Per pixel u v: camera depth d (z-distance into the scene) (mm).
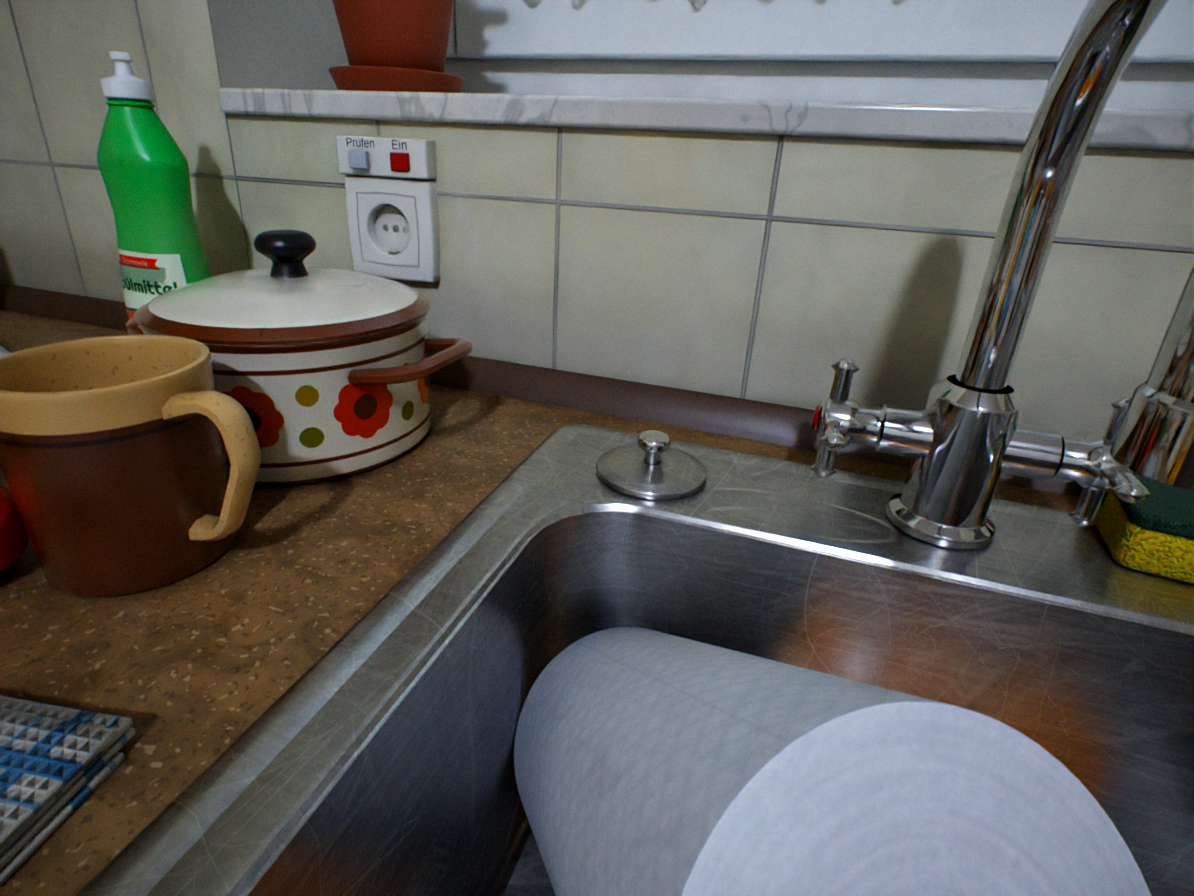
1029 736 322
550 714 282
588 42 589
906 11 504
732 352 464
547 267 488
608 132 438
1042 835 145
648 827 152
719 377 473
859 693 157
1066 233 373
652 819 153
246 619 265
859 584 328
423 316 396
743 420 460
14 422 237
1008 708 321
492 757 313
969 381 317
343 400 358
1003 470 326
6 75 598
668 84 597
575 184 458
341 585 288
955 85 527
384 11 479
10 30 577
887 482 396
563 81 627
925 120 370
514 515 344
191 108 543
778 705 160
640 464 389
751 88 576
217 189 564
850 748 141
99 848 179
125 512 260
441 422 460
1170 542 310
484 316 521
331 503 352
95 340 297
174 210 473
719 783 141
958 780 144
